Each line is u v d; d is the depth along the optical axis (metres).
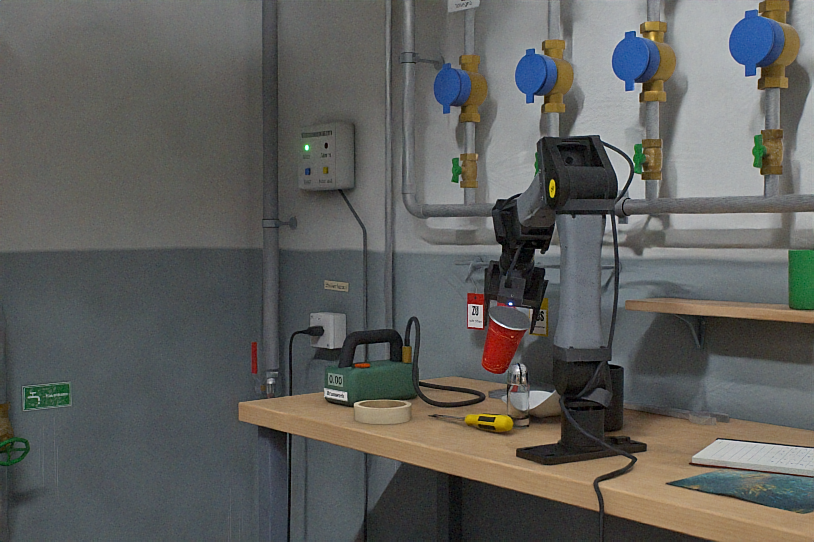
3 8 2.461
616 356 2.004
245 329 2.914
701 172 1.853
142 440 2.725
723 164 1.819
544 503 2.152
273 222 2.733
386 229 2.447
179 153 2.766
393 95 2.481
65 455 2.593
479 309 2.190
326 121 2.678
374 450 1.666
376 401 1.828
